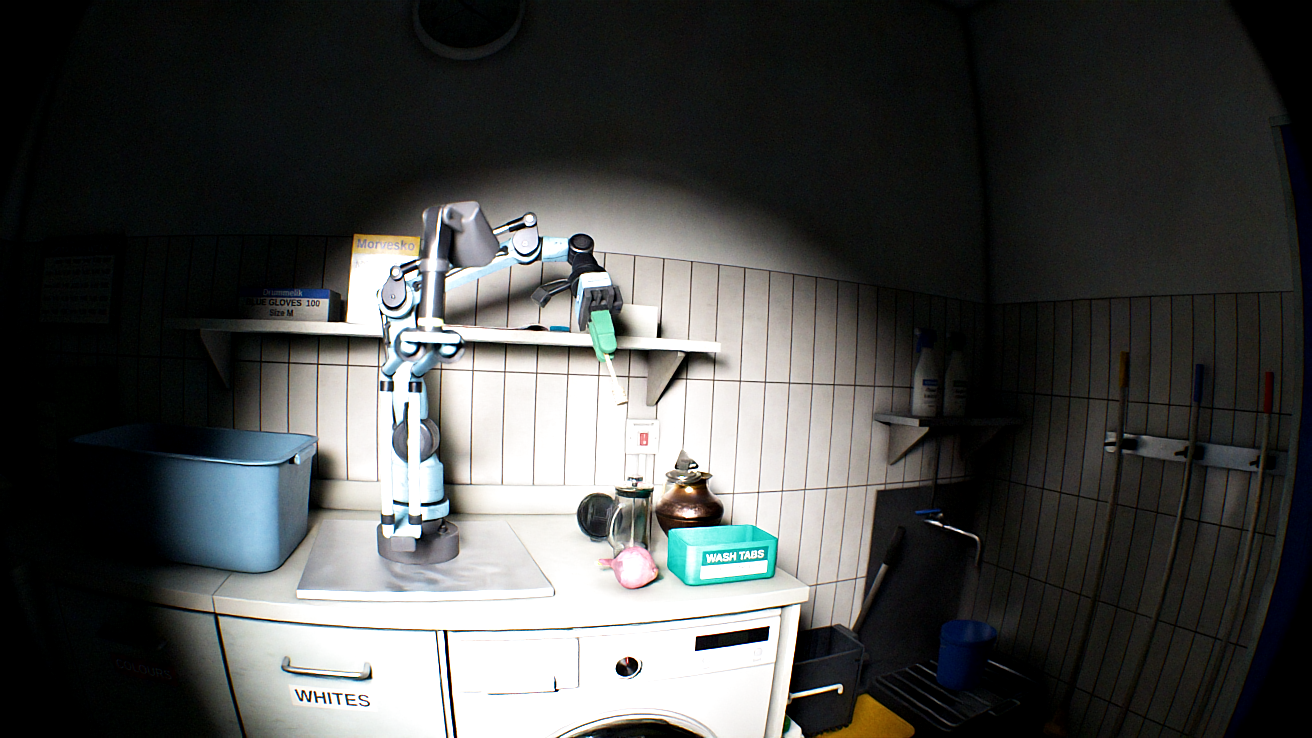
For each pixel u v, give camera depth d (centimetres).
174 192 113.5
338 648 78.1
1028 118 172.5
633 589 100.5
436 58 135.2
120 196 107.1
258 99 119.9
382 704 80.2
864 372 178.8
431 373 139.0
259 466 81.6
